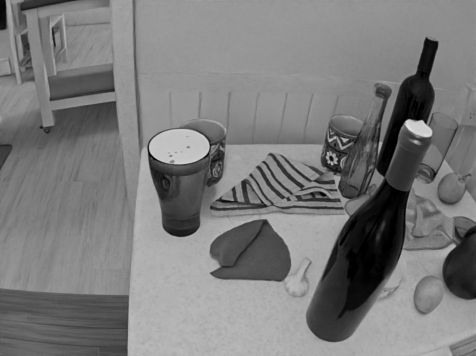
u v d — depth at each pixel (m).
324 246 0.600
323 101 0.836
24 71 2.996
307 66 0.778
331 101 0.838
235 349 0.453
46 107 2.097
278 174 0.716
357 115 0.872
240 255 0.569
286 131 0.878
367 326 0.485
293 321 0.491
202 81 0.771
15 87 2.748
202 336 0.465
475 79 0.832
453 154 0.994
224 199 0.659
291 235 0.614
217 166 0.664
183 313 0.489
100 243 1.623
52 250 1.556
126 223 1.731
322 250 0.593
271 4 0.681
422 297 0.483
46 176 1.932
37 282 1.413
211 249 0.557
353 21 0.717
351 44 0.752
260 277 0.535
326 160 0.733
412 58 0.783
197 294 0.515
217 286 0.529
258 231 0.592
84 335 1.266
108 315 1.348
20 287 1.377
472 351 0.557
